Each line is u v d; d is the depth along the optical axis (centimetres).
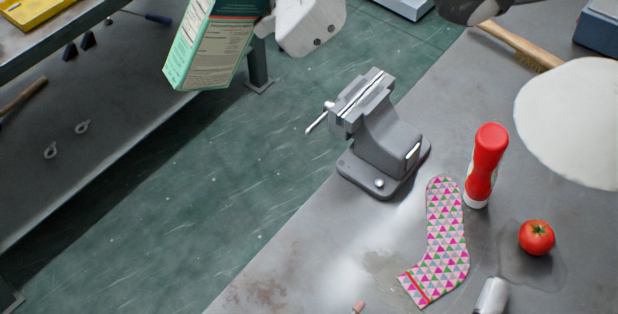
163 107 223.0
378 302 96.9
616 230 103.9
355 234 105.4
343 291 98.4
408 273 99.5
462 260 100.7
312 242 104.7
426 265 100.4
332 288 98.9
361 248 103.5
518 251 102.0
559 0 146.2
